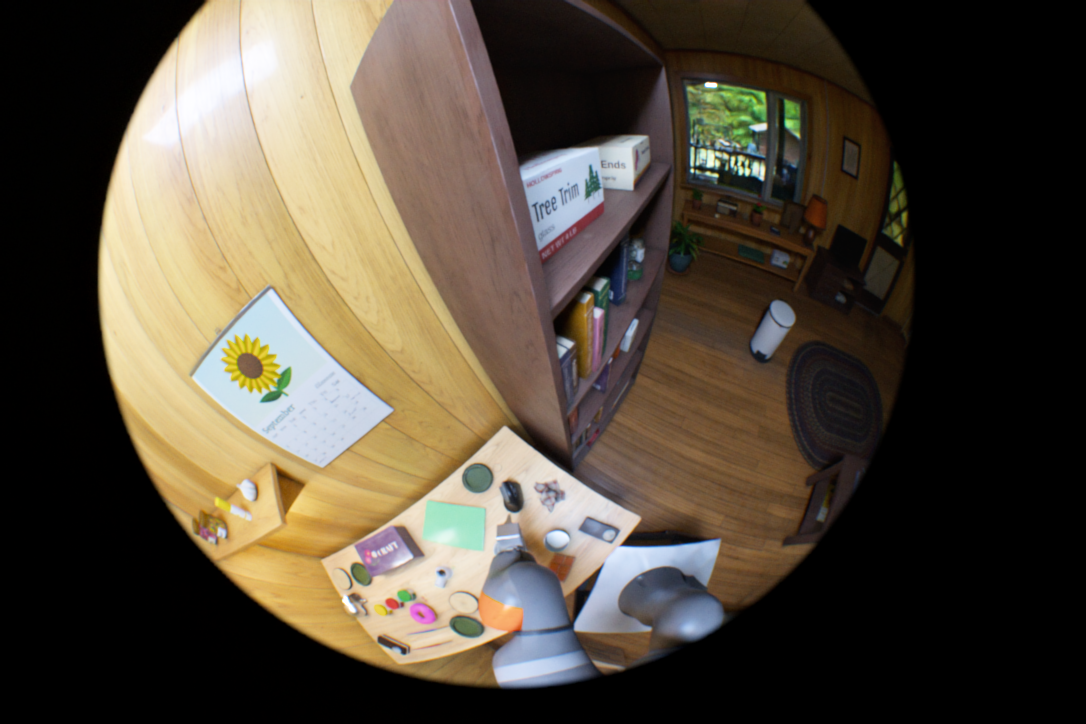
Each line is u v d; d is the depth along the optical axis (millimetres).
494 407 766
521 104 442
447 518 515
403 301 432
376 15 189
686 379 1291
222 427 153
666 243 767
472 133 142
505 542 297
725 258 2029
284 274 259
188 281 120
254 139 161
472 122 135
